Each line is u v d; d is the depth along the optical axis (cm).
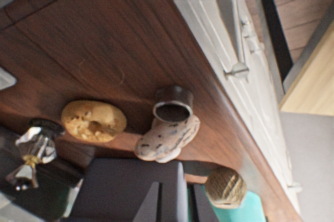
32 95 36.1
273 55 62.0
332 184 108.4
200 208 11.6
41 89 34.7
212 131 37.8
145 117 37.0
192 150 43.2
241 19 84.4
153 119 37.2
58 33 26.5
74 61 29.5
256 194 55.6
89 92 33.9
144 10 23.2
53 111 38.7
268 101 96.8
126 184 44.7
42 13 24.8
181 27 24.9
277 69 58.7
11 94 36.5
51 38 27.2
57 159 51.0
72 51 28.3
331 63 43.6
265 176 48.6
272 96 111.4
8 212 44.6
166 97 29.7
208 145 41.2
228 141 39.5
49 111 38.9
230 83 43.6
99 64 29.4
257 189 53.3
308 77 46.7
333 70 44.7
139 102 34.3
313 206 107.0
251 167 45.6
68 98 35.6
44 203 50.0
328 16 40.6
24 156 38.4
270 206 60.7
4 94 36.7
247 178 49.6
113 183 45.2
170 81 30.3
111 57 28.3
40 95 35.8
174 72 29.0
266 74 116.7
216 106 33.0
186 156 45.3
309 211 106.6
